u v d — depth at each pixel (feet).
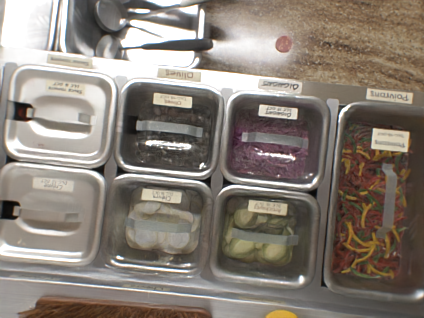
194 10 3.020
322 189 2.229
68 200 2.236
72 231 2.224
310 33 3.022
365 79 3.011
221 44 3.018
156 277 2.261
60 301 2.055
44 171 2.208
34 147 2.237
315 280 2.211
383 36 3.022
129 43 3.013
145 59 3.009
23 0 2.950
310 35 3.021
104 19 2.924
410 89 3.009
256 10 3.027
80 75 2.223
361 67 3.014
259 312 2.107
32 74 2.240
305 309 2.108
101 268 2.263
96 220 2.195
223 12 3.026
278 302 2.148
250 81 2.301
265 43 3.019
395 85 3.009
